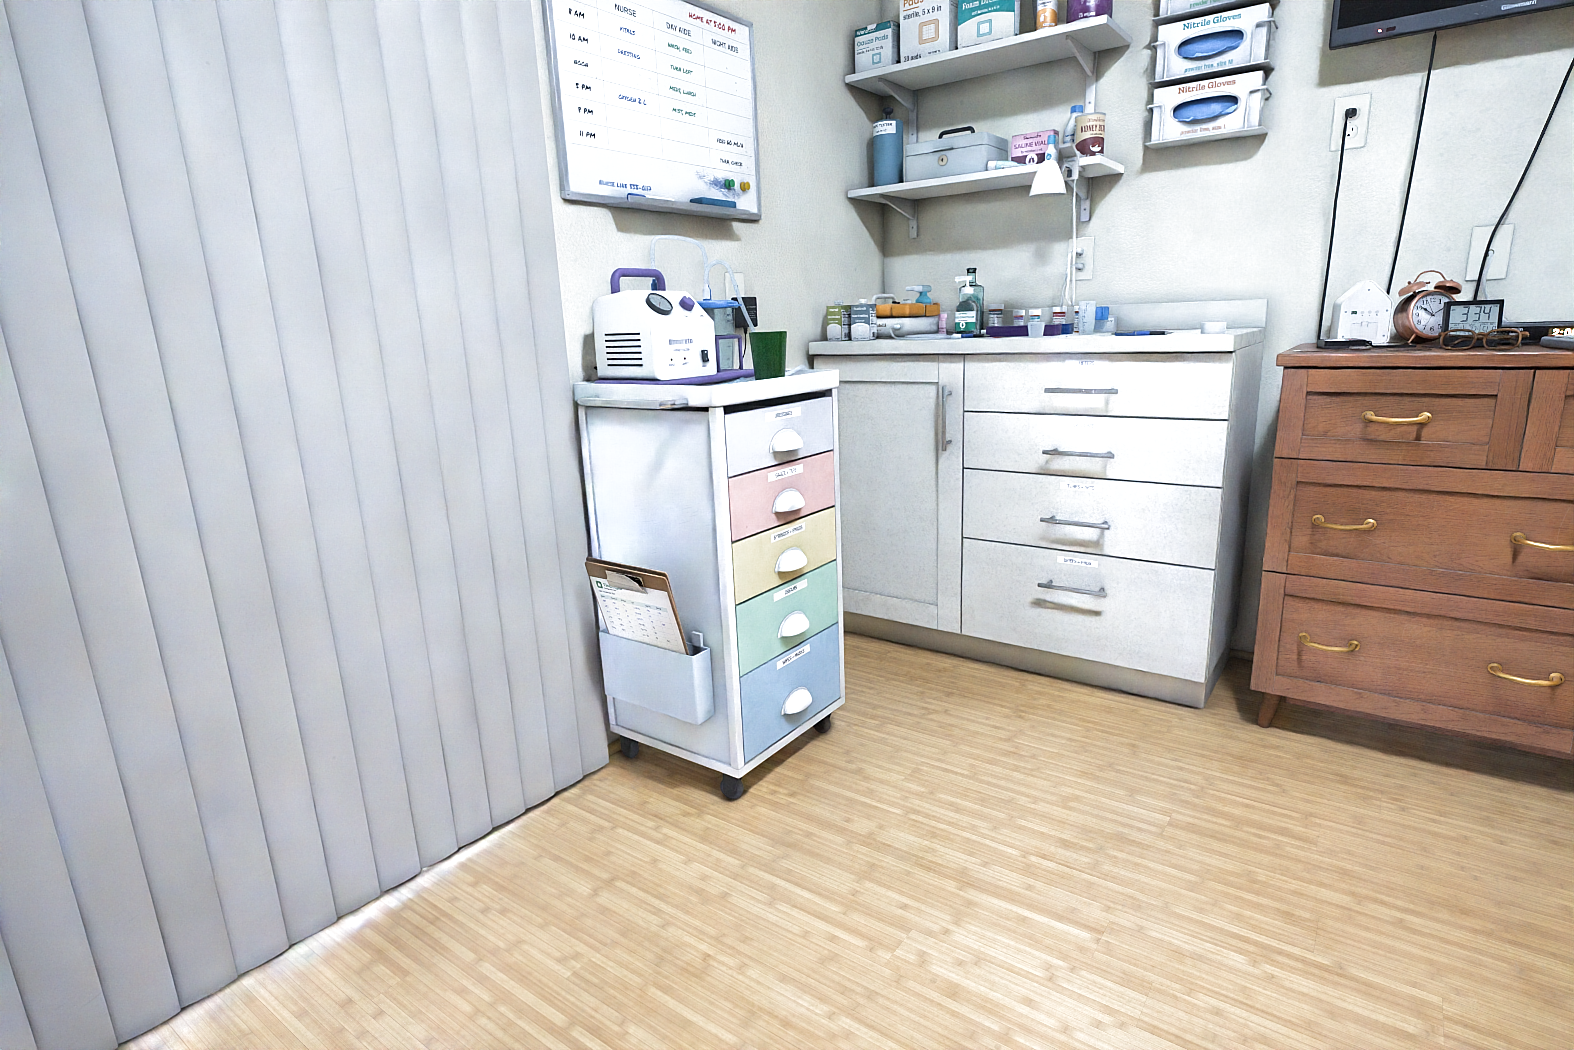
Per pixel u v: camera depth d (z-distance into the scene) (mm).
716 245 2055
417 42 1342
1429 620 1671
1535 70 1741
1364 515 1697
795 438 1661
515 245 1529
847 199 2495
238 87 1155
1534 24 1727
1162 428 1893
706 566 1604
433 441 1444
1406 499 1650
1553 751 1635
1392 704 1734
